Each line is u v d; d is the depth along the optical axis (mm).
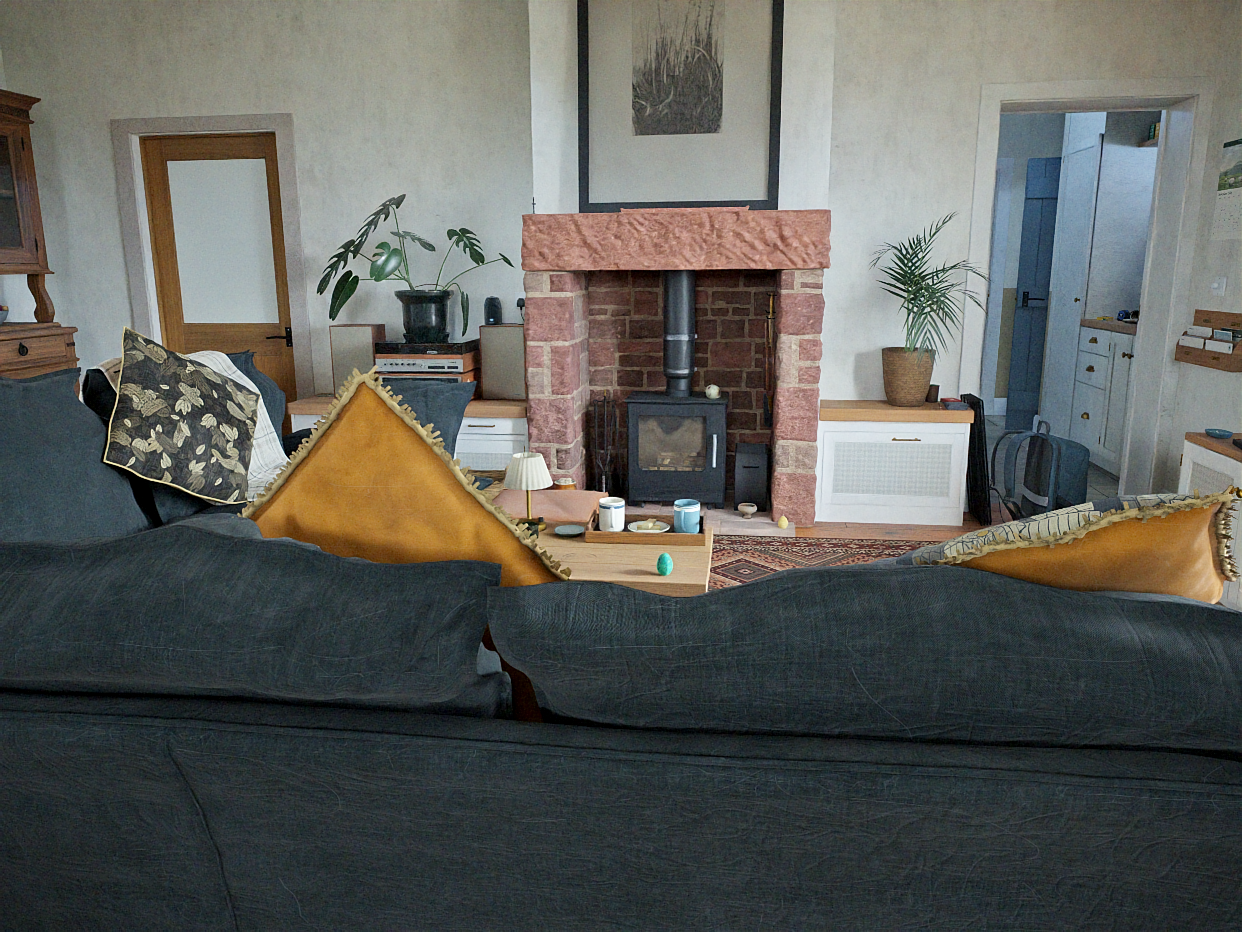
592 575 2471
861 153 4362
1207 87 4079
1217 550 1112
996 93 4207
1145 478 4528
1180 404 4329
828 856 970
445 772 961
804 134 4073
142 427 2902
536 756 948
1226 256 3947
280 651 931
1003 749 920
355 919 1124
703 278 4709
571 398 4408
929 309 4468
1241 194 3821
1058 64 4161
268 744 987
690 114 4082
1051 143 7114
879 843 947
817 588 950
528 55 4486
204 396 3130
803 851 969
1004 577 945
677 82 4068
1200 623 927
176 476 2960
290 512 1220
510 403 4575
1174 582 1063
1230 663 881
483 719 1008
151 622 939
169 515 3102
